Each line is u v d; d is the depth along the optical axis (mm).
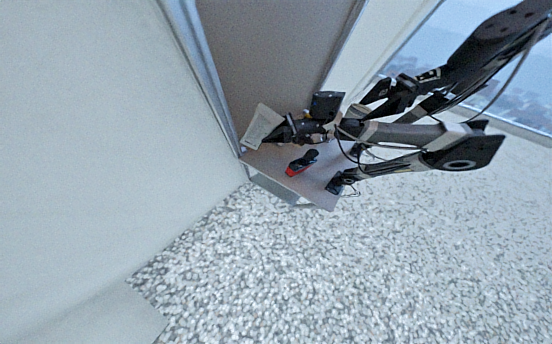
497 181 2059
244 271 853
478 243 1305
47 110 157
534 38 178
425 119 3150
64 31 131
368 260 1028
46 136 170
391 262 1050
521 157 2806
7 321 332
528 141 3555
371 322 815
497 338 880
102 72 167
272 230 1034
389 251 1099
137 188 341
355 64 1208
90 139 204
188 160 413
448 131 203
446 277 1056
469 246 1266
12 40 117
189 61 199
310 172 595
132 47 171
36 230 237
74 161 208
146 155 294
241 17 218
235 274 836
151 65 196
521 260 1276
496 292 1056
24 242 236
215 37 211
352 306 845
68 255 328
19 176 177
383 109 307
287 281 862
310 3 299
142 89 208
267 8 238
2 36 113
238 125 440
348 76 1359
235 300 767
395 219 1300
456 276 1075
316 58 502
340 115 286
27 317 374
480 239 1338
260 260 904
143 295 716
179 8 142
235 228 995
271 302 789
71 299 474
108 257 461
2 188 173
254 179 1051
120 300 644
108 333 525
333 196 539
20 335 406
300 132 314
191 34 170
